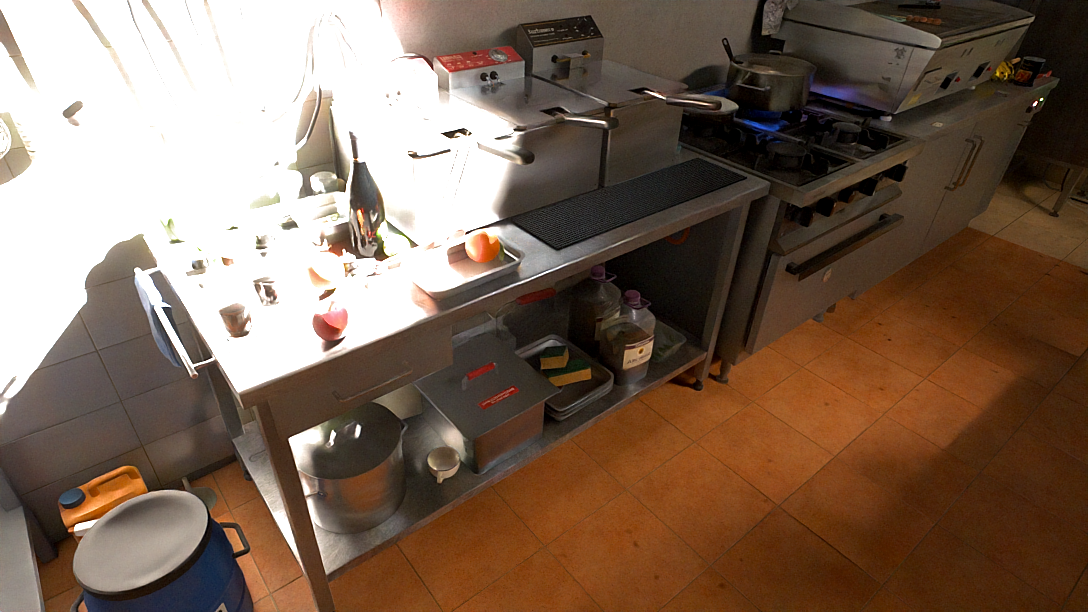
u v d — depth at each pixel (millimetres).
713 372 2544
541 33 1936
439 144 1424
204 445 1983
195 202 1626
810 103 2653
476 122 1555
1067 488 2119
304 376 1175
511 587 1754
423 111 1542
